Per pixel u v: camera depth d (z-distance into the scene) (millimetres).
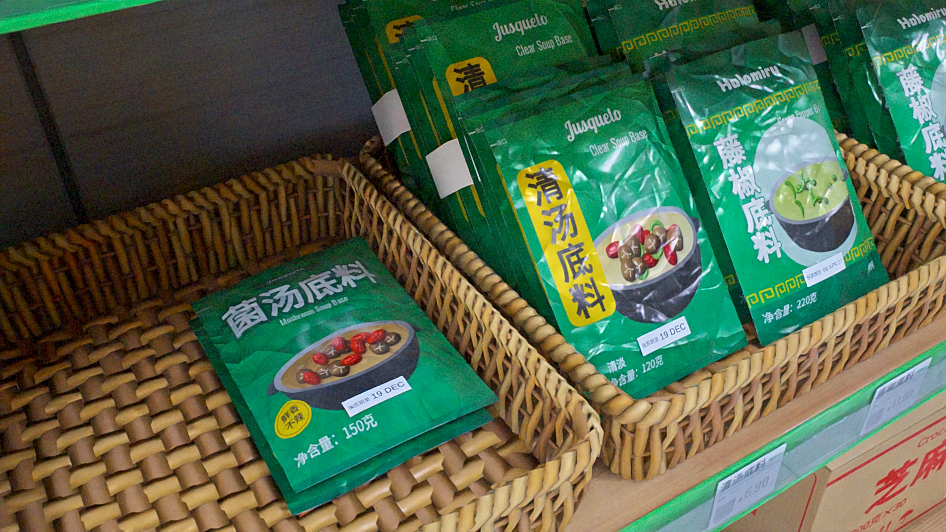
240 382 538
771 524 866
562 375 507
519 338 500
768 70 612
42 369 589
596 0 631
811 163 609
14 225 675
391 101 640
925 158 662
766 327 590
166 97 687
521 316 522
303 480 475
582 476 454
